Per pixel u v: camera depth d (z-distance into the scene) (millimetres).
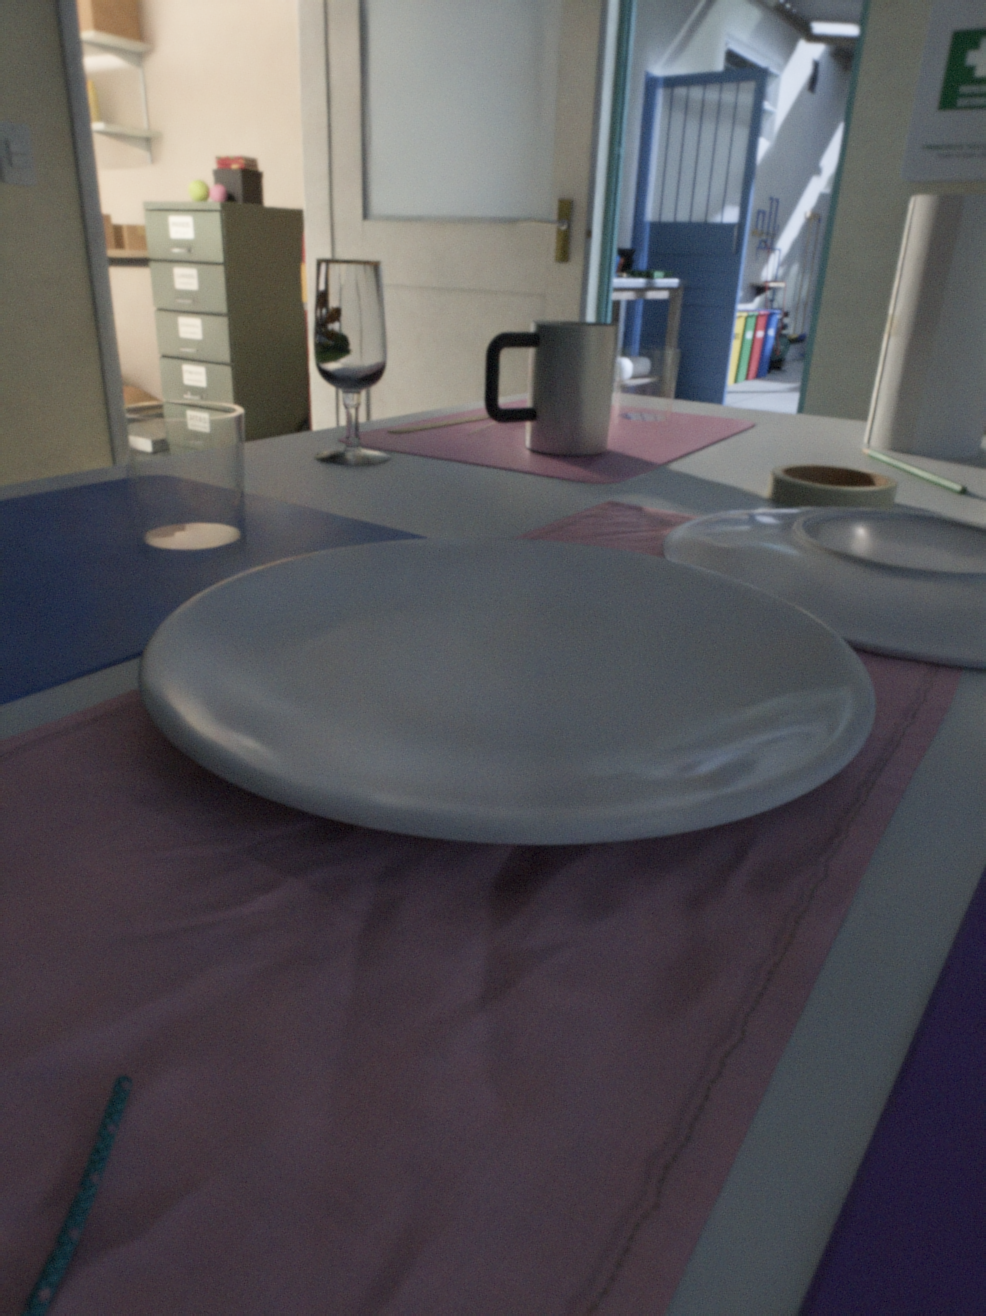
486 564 462
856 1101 192
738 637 389
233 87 4275
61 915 235
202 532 549
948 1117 187
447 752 298
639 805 250
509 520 606
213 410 4161
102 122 4797
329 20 2586
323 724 310
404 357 2831
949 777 317
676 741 309
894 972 228
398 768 282
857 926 243
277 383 4257
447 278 2654
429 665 364
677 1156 178
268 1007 209
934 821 291
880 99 2926
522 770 287
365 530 566
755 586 424
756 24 7422
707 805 251
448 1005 211
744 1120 186
